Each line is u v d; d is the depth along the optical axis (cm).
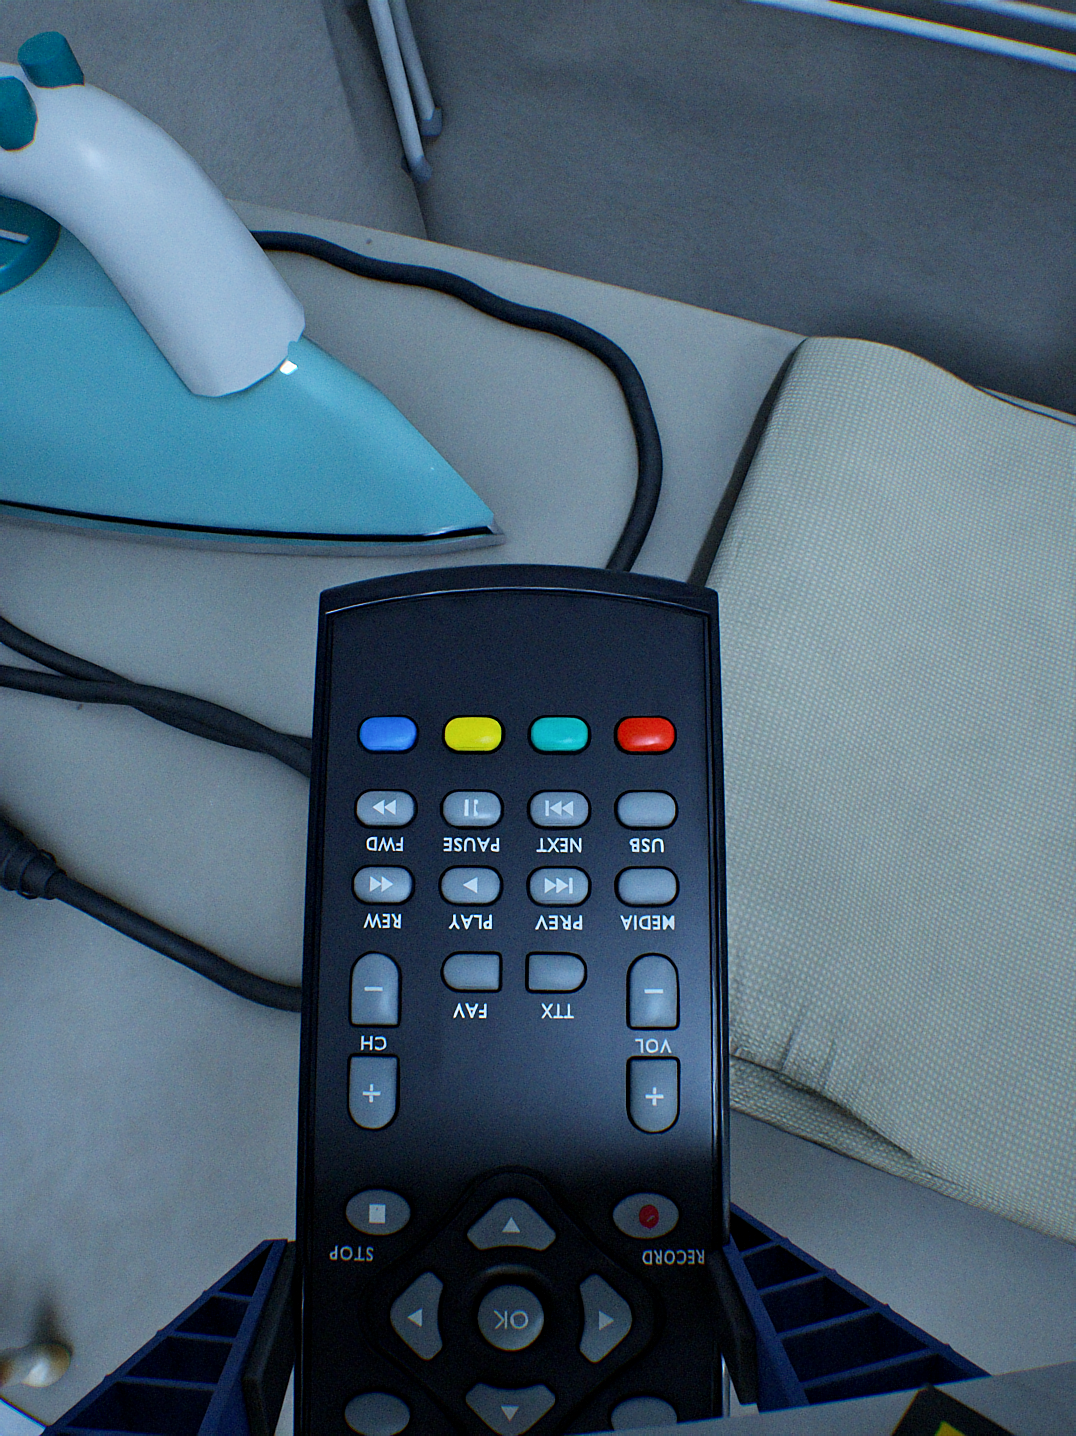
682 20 71.0
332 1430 12.8
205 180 27.3
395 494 33.1
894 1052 25.5
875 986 26.0
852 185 77.0
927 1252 26.1
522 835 14.4
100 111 25.4
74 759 34.0
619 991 14.0
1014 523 32.4
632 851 14.3
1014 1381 6.2
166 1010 30.7
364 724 14.7
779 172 78.7
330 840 14.4
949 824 29.1
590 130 82.5
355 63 81.7
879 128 71.9
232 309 28.7
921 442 33.0
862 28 66.1
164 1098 29.7
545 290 39.0
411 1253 13.4
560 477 35.9
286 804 32.6
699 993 13.9
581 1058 13.8
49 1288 28.1
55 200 25.9
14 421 33.3
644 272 93.6
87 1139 29.5
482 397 37.5
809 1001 25.2
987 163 70.6
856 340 34.5
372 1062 13.7
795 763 28.5
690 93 75.9
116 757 33.9
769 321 92.4
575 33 75.3
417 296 39.6
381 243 40.9
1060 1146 25.2
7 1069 30.5
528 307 38.0
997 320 81.7
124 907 30.5
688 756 14.6
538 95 81.5
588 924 14.2
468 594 15.2
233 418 31.7
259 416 31.5
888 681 30.3
